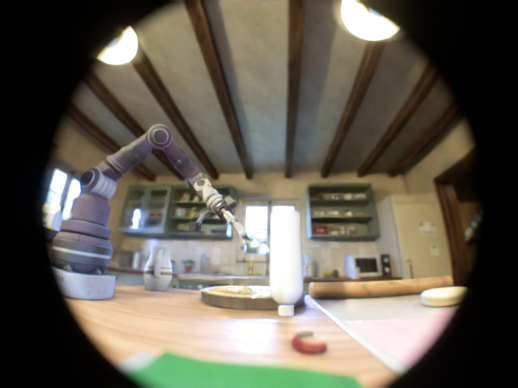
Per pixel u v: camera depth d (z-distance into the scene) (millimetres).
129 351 146
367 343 191
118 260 2567
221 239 2849
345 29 1146
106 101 1609
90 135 2219
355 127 2088
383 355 155
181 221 2914
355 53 1307
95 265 351
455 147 1839
